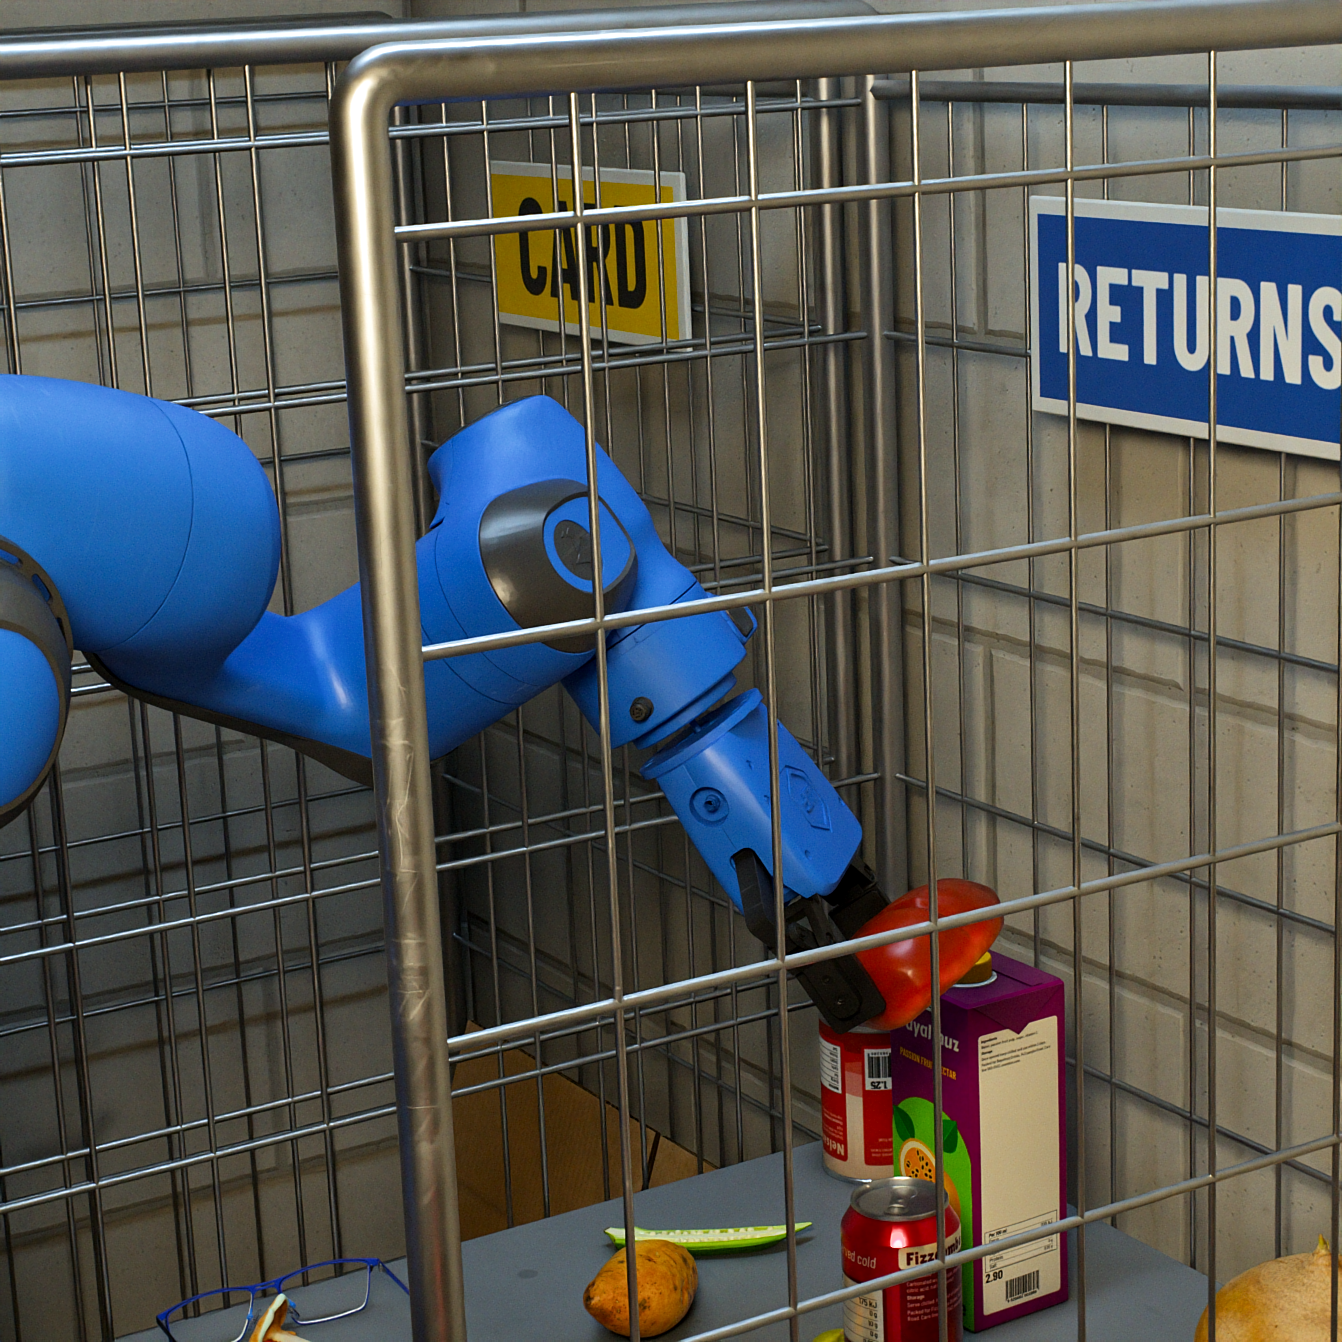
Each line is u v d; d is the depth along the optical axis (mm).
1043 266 1742
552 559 1383
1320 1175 1669
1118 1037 1875
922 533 1158
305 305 2499
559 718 2387
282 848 2580
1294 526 1659
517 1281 1796
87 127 2372
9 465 1124
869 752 2071
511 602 1371
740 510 2169
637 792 2374
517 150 2377
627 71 1042
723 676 1477
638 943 2414
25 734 1062
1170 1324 1702
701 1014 2341
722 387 2163
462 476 1439
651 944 2395
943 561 1166
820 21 1089
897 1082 1725
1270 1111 1758
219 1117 1827
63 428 1147
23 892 2461
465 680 1397
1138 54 1169
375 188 998
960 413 1915
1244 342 1602
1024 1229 1706
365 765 1438
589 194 2194
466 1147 2577
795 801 1493
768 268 2085
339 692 1417
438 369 1814
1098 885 1239
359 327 1008
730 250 2124
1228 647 1667
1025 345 1781
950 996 1669
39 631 1075
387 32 1688
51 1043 1760
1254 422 1605
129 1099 2547
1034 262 1750
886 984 1480
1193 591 1685
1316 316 1551
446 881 2620
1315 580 1651
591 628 1084
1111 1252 1800
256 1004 2595
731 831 1470
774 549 2137
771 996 2242
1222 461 1702
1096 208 1692
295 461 2520
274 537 1233
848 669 2008
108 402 1179
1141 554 1779
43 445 1136
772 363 2100
